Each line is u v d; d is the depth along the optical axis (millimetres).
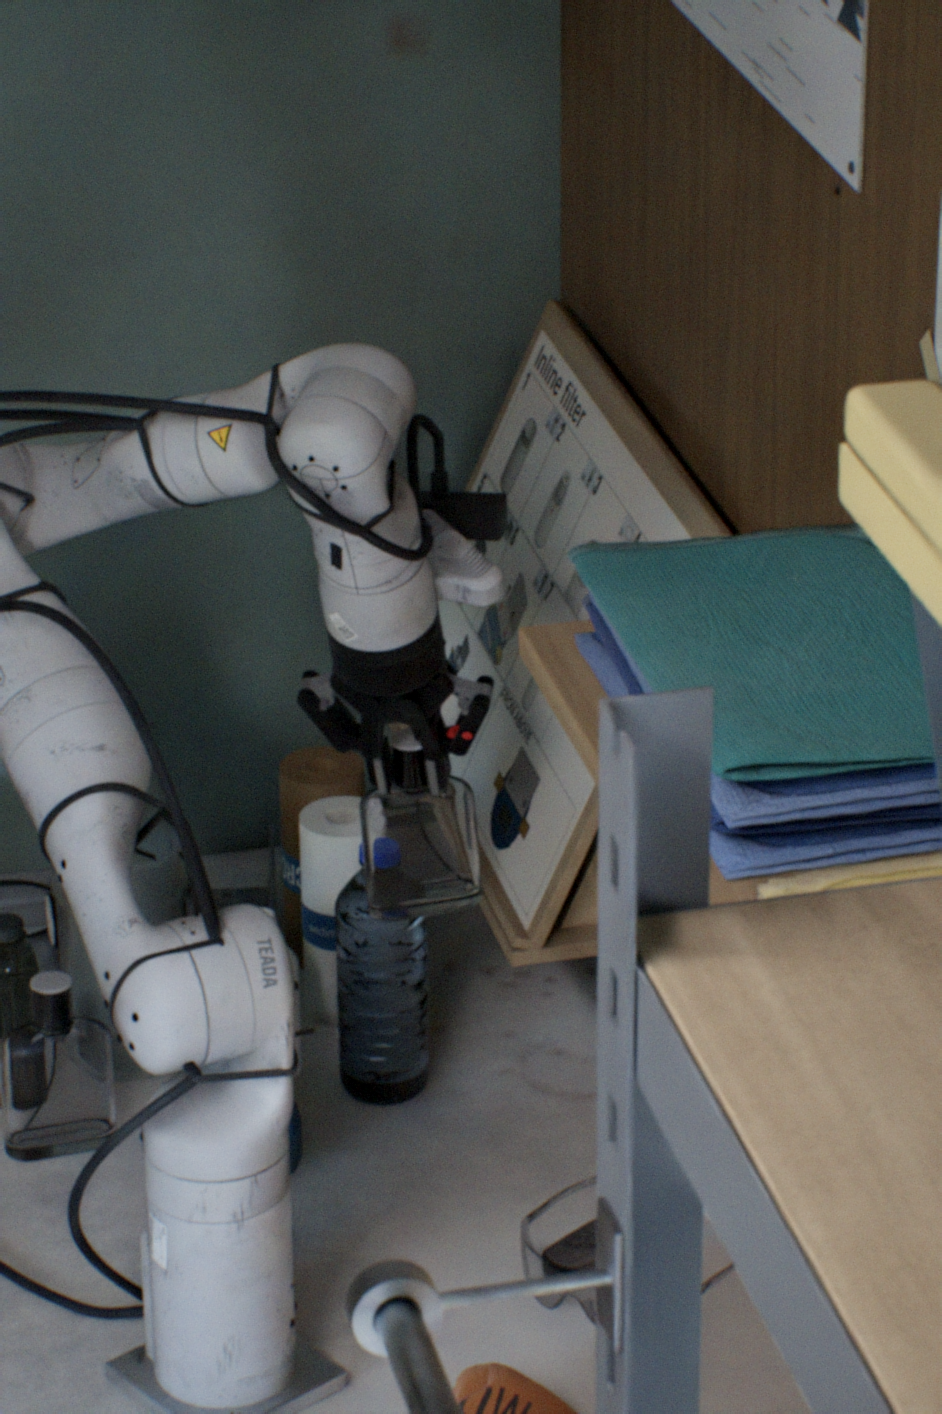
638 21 2917
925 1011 1336
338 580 2674
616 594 2313
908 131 2385
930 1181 1248
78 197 3101
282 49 3088
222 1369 2650
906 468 1187
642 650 2253
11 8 3024
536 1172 2930
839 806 2146
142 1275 2688
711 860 2172
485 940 3222
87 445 2755
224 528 3250
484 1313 2779
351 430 2565
